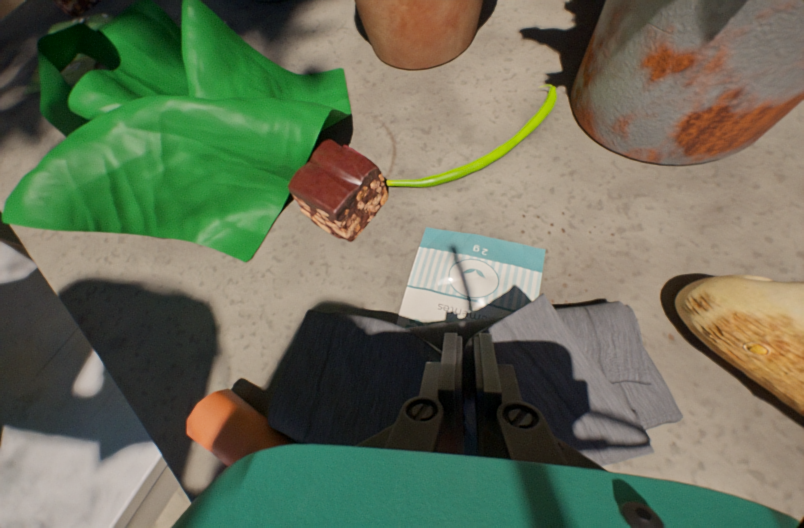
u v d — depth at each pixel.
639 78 0.180
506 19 0.297
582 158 0.224
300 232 0.234
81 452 0.270
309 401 0.157
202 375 0.200
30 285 0.351
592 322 0.158
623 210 0.204
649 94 0.181
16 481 0.268
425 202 0.228
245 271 0.227
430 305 0.190
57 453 0.273
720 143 0.191
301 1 0.361
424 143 0.251
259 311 0.213
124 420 0.276
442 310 0.187
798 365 0.125
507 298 0.185
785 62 0.146
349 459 0.057
